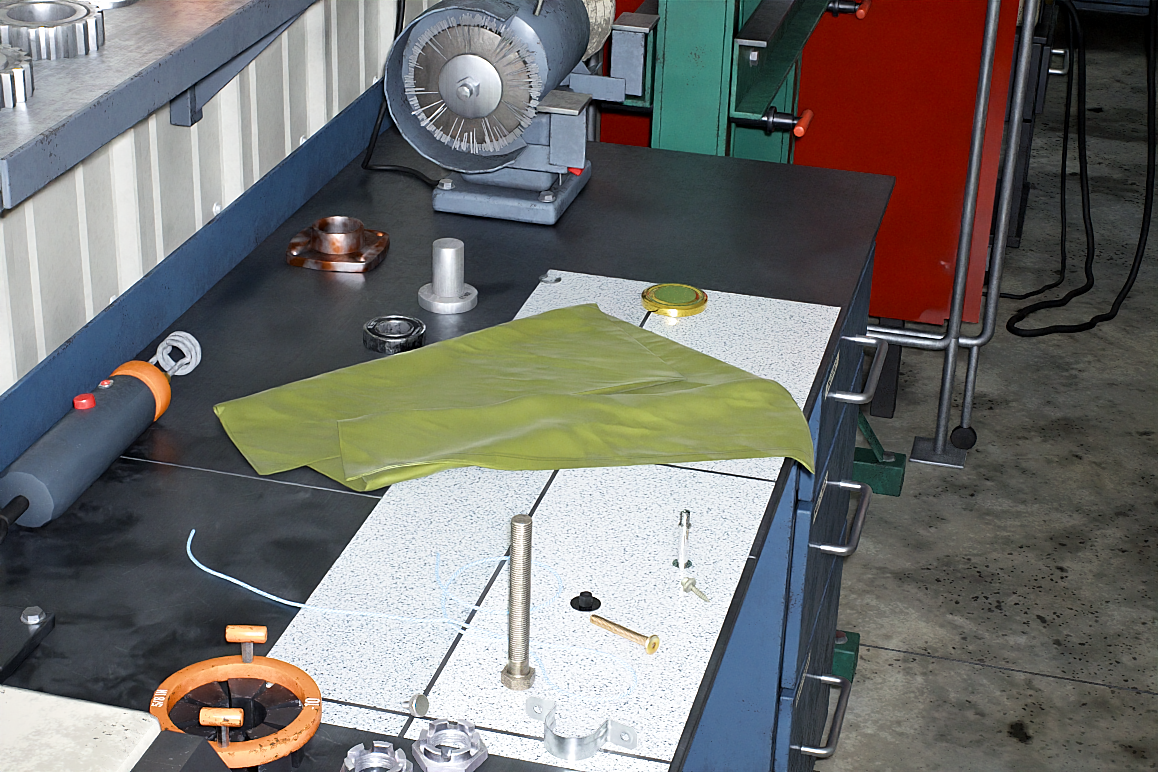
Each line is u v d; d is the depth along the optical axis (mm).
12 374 1820
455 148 2259
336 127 2439
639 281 2193
